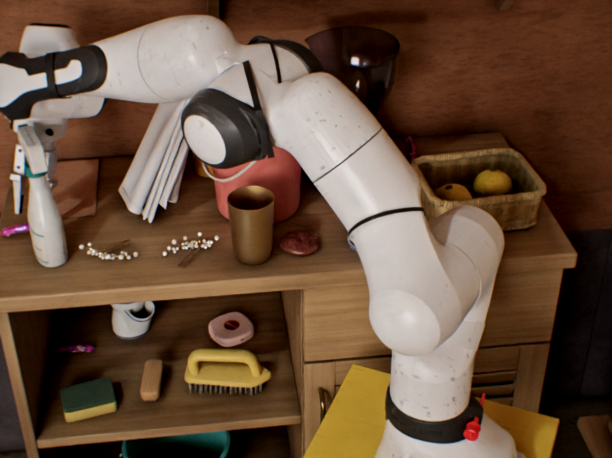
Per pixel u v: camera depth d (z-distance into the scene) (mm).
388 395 1312
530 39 1841
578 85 1908
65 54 1317
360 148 1140
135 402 1785
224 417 1750
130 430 1725
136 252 1577
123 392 1807
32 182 1497
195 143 1182
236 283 1527
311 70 1243
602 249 2144
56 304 1507
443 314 1110
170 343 1924
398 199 1142
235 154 1171
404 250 1129
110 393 1759
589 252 2145
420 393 1248
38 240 1530
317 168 1154
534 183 1655
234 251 1554
